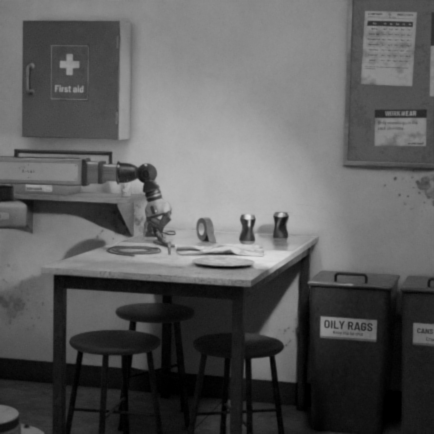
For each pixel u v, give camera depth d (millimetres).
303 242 4390
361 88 4549
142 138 4825
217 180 4756
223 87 4712
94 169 3888
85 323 4972
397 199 4569
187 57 4741
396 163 4536
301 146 4650
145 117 4813
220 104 4723
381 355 4291
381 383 4308
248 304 4771
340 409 4357
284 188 4685
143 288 3540
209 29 4705
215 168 4754
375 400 4316
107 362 3743
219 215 4768
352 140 4578
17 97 4957
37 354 5046
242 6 4660
